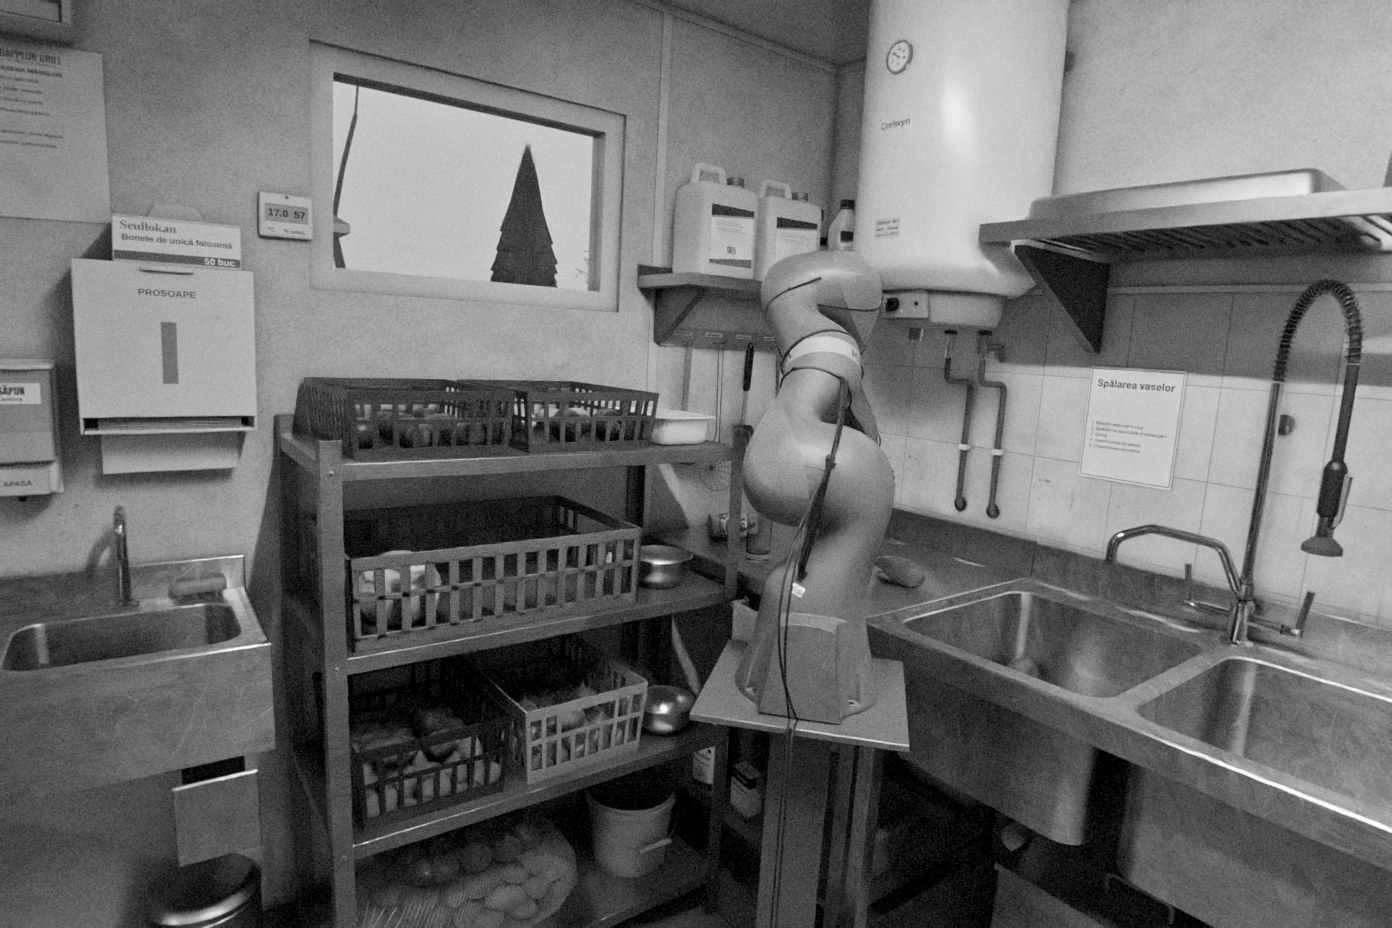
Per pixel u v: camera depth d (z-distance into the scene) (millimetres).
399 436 1479
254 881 1516
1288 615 1488
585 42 1874
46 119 1301
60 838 1473
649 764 1767
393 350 1722
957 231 1615
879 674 1377
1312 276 1442
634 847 1881
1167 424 1669
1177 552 1668
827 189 2419
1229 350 1566
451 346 1798
